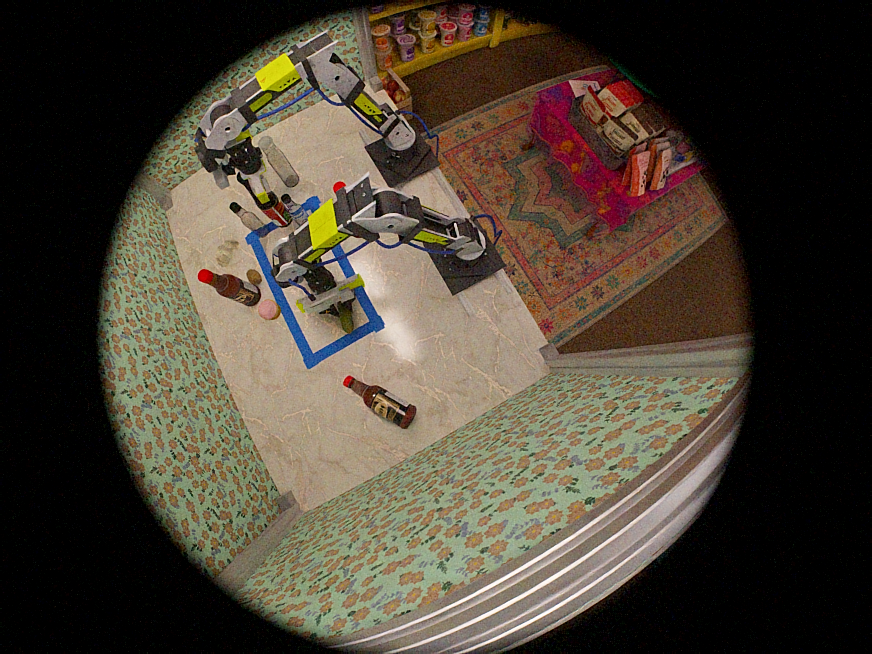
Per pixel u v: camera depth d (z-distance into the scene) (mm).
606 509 198
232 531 566
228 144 542
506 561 254
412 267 884
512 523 306
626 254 1653
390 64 1653
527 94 1795
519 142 1743
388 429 825
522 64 1841
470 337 857
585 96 1155
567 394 599
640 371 462
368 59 867
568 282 1630
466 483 467
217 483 607
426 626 184
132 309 597
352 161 929
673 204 1701
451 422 827
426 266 884
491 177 1710
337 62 503
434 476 572
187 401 651
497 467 462
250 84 475
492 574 199
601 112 1114
